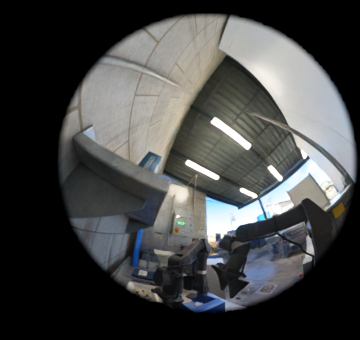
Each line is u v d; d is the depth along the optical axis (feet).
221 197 13.526
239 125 7.048
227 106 6.182
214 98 5.827
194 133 7.858
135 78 0.407
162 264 1.561
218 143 8.152
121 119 0.587
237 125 7.018
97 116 0.264
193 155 9.478
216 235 13.110
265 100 5.211
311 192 2.190
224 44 0.931
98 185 0.276
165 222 3.946
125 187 0.376
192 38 0.410
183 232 3.710
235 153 8.834
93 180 0.258
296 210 0.450
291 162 8.850
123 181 0.334
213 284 1.444
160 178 0.420
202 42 0.628
